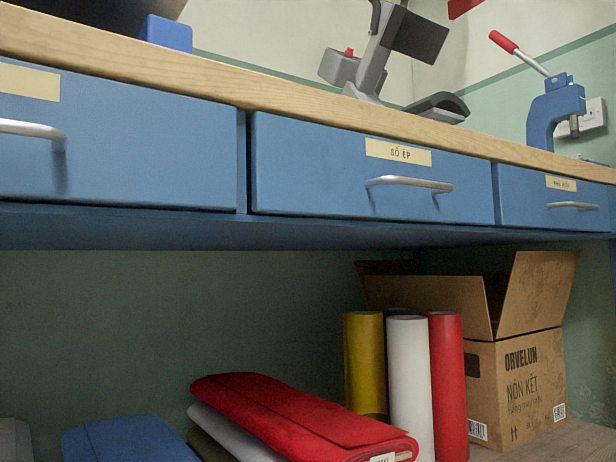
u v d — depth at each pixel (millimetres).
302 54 1331
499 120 1318
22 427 745
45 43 312
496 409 885
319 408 759
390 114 521
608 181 893
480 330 918
